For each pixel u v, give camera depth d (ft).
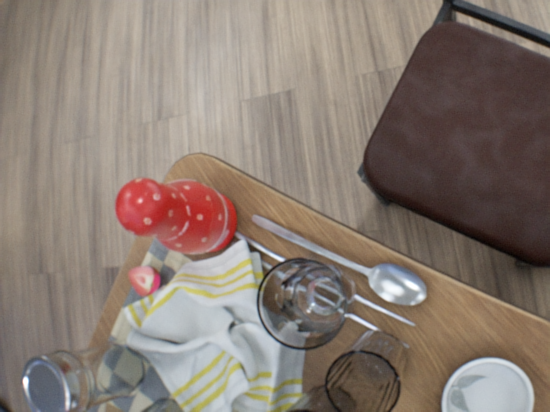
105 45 4.929
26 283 4.225
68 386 1.118
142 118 4.578
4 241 4.406
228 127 4.414
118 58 4.844
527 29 2.876
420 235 3.906
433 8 4.494
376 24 4.521
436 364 1.456
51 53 5.040
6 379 3.925
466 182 2.492
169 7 4.937
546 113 2.543
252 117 4.410
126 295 1.652
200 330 1.574
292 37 4.600
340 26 4.565
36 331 4.053
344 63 4.445
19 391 3.871
